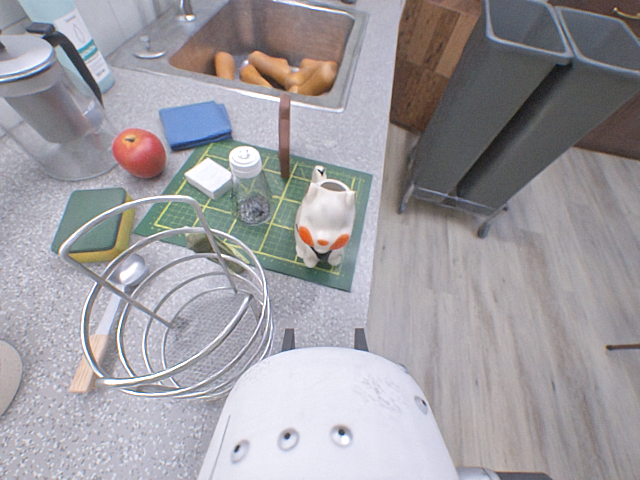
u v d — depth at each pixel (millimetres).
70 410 251
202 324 288
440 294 1340
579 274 1475
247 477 59
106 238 310
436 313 1287
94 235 310
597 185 1877
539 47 1025
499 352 1217
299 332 306
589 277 1471
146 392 146
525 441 1047
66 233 309
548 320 1318
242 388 87
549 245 1562
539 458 1022
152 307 306
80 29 428
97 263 327
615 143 1948
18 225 344
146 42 558
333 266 350
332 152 468
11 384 249
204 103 489
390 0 871
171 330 295
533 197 1758
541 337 1270
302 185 418
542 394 1141
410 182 1520
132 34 606
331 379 79
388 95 577
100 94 430
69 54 376
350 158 464
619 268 1520
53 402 253
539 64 868
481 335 1250
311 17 805
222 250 262
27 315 290
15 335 279
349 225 269
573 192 1817
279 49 890
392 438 66
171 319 282
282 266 344
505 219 1637
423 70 1652
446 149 1212
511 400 1118
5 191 369
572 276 1464
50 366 268
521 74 902
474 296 1351
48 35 333
